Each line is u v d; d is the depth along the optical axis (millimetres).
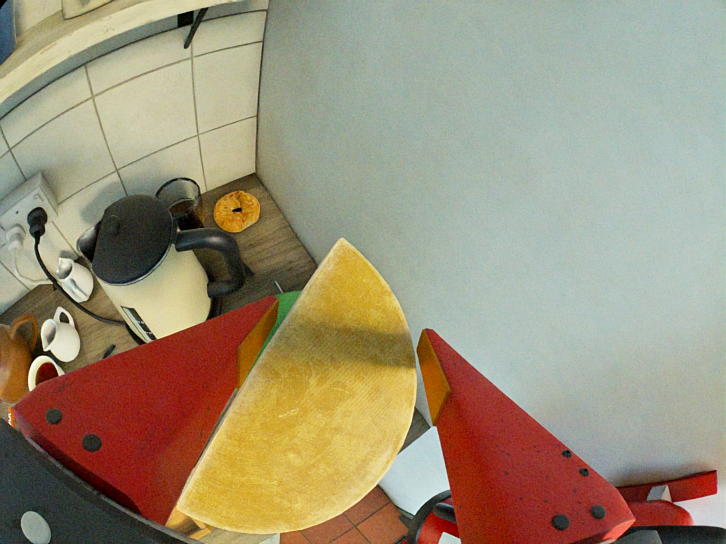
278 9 323
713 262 106
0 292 313
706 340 120
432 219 305
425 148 270
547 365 259
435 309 365
